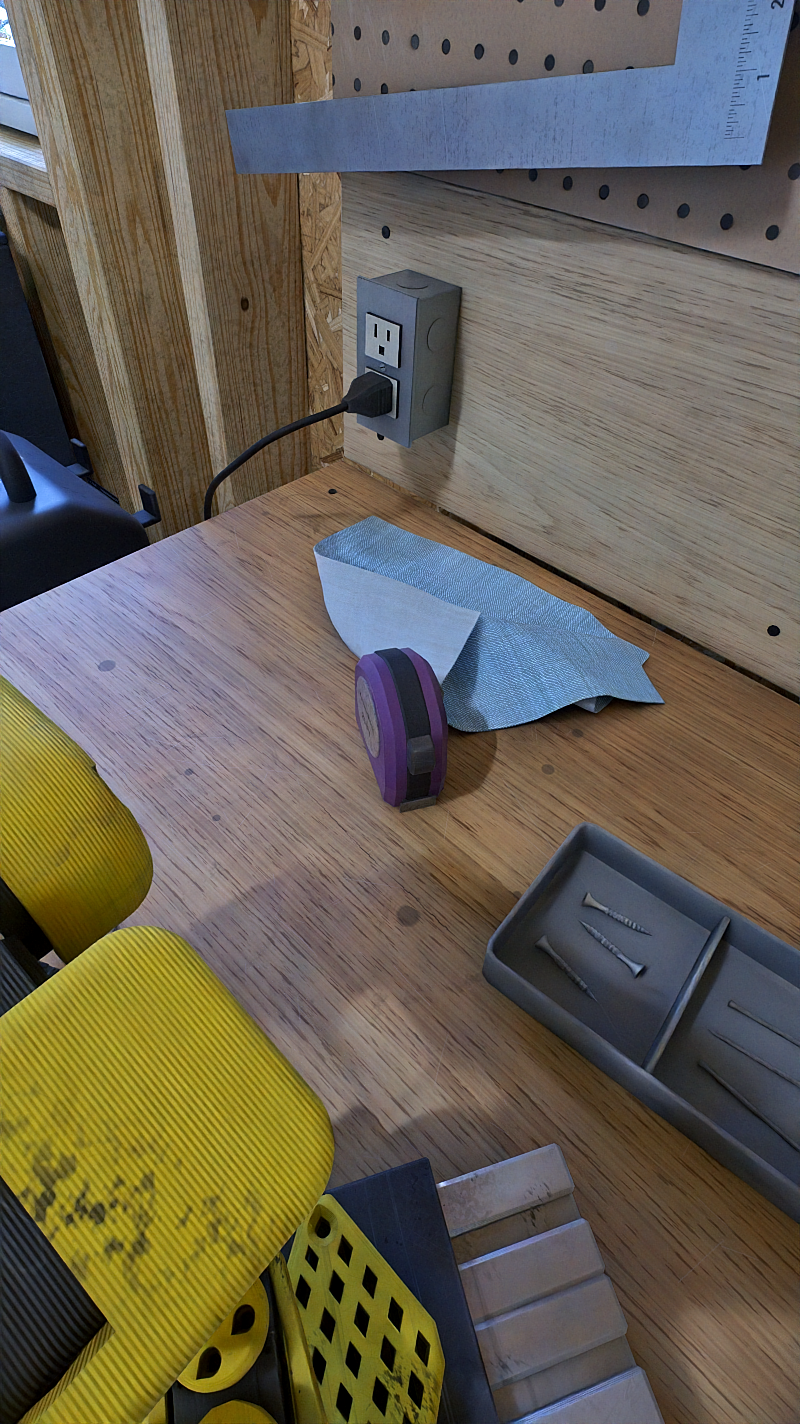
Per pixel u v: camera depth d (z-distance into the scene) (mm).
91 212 813
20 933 61
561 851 367
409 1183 249
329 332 842
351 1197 245
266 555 577
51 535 699
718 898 385
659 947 359
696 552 491
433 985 343
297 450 960
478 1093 312
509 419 540
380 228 530
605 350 461
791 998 345
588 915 369
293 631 515
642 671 500
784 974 347
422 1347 219
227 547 582
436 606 482
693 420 446
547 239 450
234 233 735
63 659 482
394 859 390
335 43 473
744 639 500
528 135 389
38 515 688
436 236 502
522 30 394
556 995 339
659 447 470
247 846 390
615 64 372
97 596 530
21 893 59
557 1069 320
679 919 370
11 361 985
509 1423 214
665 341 433
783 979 349
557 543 570
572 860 391
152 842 389
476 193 466
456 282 510
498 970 326
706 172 369
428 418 559
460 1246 248
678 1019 315
